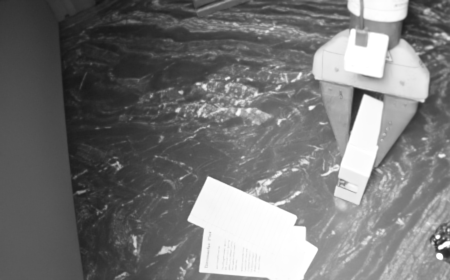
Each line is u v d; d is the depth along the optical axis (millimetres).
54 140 626
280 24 707
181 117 668
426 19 678
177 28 733
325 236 576
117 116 685
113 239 614
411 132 611
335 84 497
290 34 697
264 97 661
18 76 540
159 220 615
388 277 546
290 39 693
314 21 701
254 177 618
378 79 464
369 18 412
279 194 604
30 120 551
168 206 620
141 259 598
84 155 669
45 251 500
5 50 513
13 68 528
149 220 617
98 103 700
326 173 606
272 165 621
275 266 570
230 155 635
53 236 535
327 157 614
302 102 650
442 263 542
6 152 460
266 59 685
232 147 639
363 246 565
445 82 632
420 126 612
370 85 472
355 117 630
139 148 659
